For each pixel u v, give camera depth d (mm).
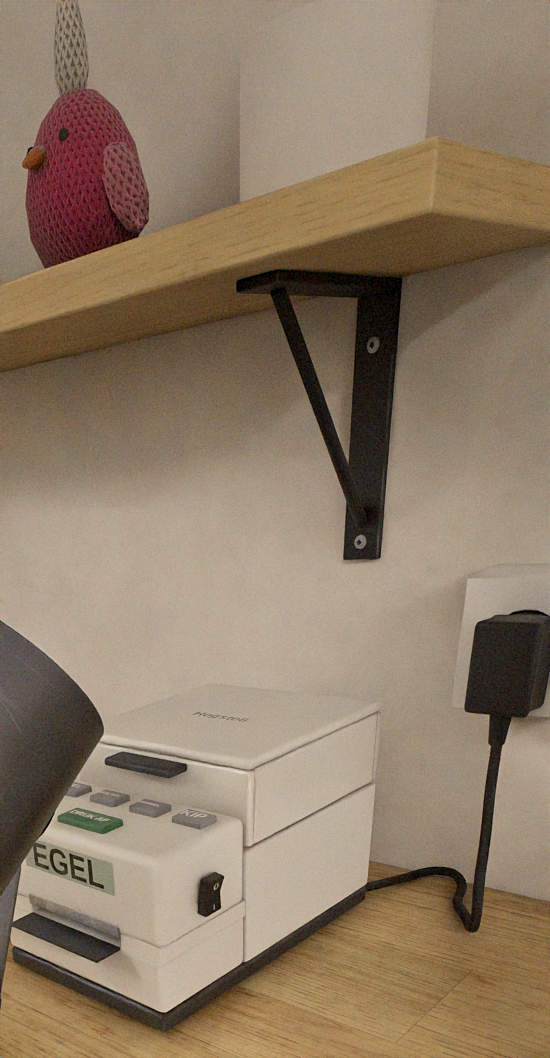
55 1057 464
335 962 517
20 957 540
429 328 471
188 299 455
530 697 453
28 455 703
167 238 403
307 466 549
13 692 183
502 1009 459
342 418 522
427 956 512
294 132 378
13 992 527
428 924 544
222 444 583
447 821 584
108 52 528
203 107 504
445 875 595
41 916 501
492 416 468
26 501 725
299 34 362
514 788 543
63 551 720
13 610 792
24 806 194
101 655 739
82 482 677
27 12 552
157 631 687
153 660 702
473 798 564
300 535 571
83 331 522
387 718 583
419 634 544
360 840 539
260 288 415
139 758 482
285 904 504
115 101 537
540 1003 460
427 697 558
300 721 485
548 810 535
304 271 417
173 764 466
